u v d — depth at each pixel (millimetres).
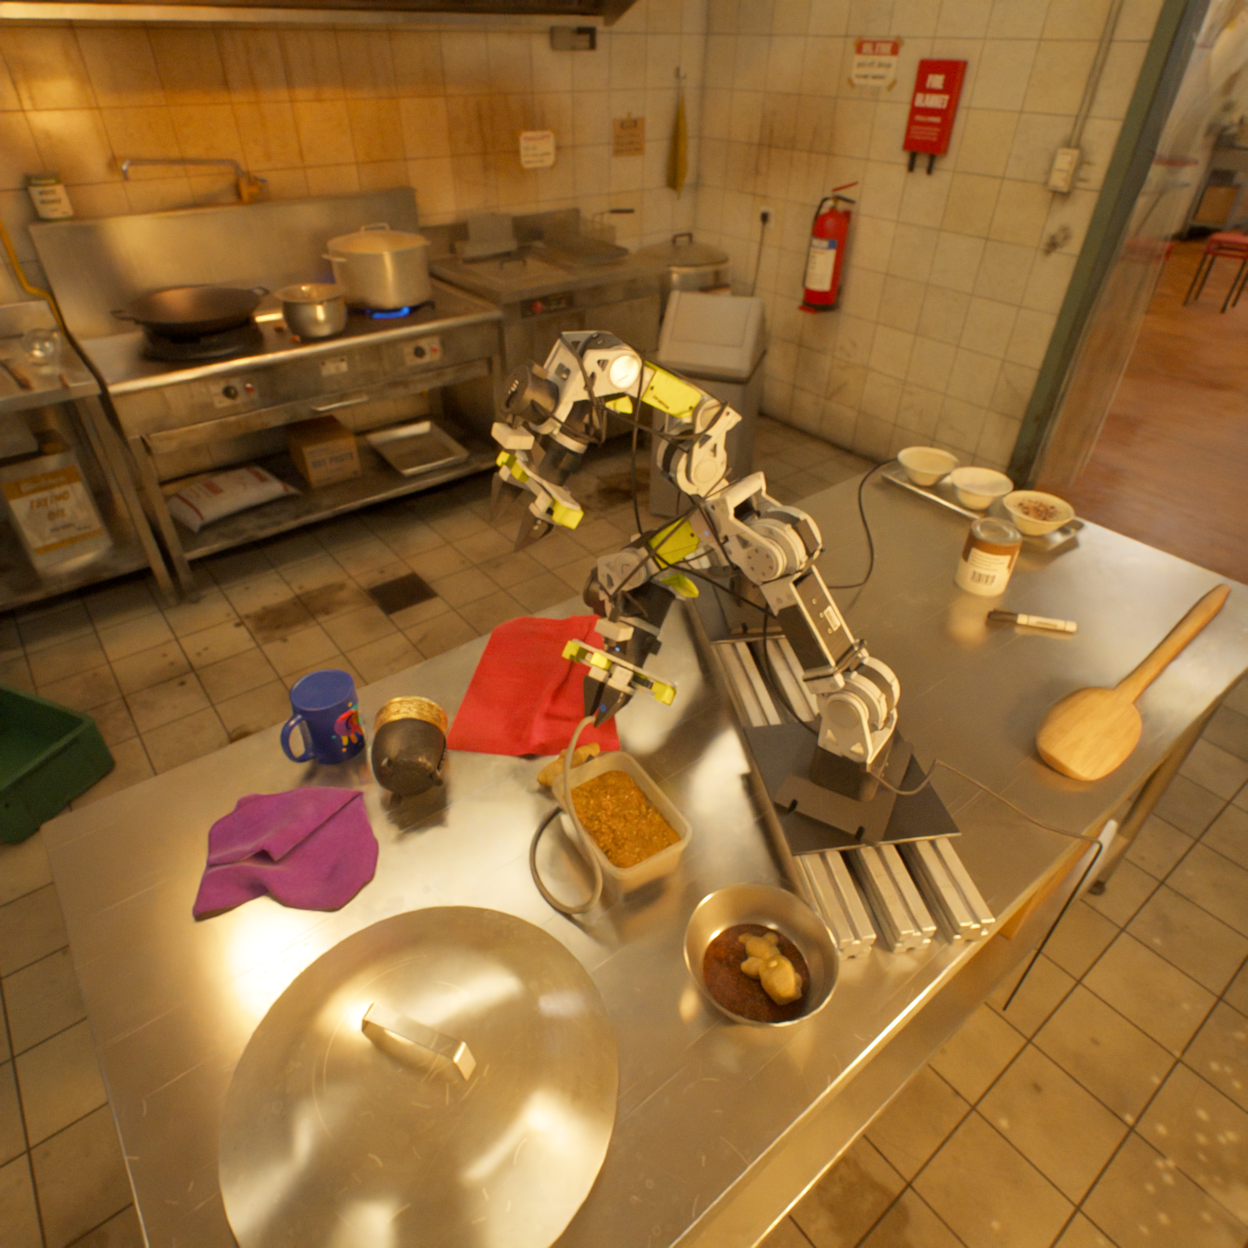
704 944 836
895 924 834
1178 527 3243
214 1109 719
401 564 2957
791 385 3945
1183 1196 1371
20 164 2395
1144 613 1353
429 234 3227
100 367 2343
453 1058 667
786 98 3393
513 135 3276
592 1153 685
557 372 942
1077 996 1655
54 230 2463
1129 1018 1619
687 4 3472
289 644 2567
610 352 894
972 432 3279
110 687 2392
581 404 935
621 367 909
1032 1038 1584
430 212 3217
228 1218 647
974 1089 1507
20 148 2379
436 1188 630
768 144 3546
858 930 826
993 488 1658
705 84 3695
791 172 3505
